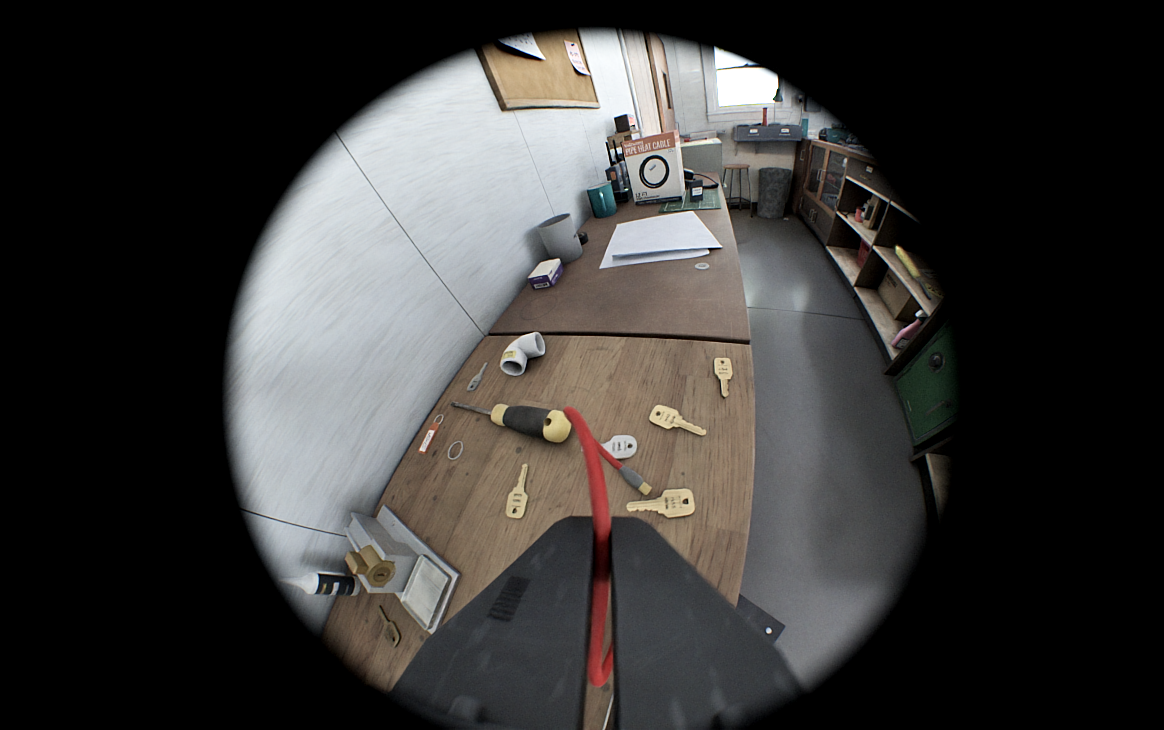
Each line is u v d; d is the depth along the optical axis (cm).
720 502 17.0
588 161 65.1
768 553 72.6
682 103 171.6
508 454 25.5
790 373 111.0
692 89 155.5
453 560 19.8
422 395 33.5
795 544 70.6
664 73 132.2
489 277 41.8
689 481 18.7
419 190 25.6
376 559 16.2
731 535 15.4
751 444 18.7
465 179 31.6
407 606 16.7
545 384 30.0
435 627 15.6
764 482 87.8
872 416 83.3
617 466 20.0
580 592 5.1
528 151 41.9
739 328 26.4
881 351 96.5
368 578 14.8
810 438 90.3
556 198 54.9
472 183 33.0
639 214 60.5
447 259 33.2
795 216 212.2
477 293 40.1
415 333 31.0
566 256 49.3
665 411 22.8
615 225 59.1
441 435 30.5
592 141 64.7
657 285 36.0
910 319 86.2
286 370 16.7
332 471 21.9
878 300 103.7
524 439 26.0
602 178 76.1
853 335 109.5
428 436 30.7
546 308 41.2
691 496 17.7
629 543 7.1
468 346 40.5
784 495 82.1
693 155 82.6
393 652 14.8
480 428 29.0
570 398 27.5
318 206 15.5
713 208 51.0
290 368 17.0
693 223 47.6
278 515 15.6
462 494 24.1
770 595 63.9
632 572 5.8
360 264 22.0
